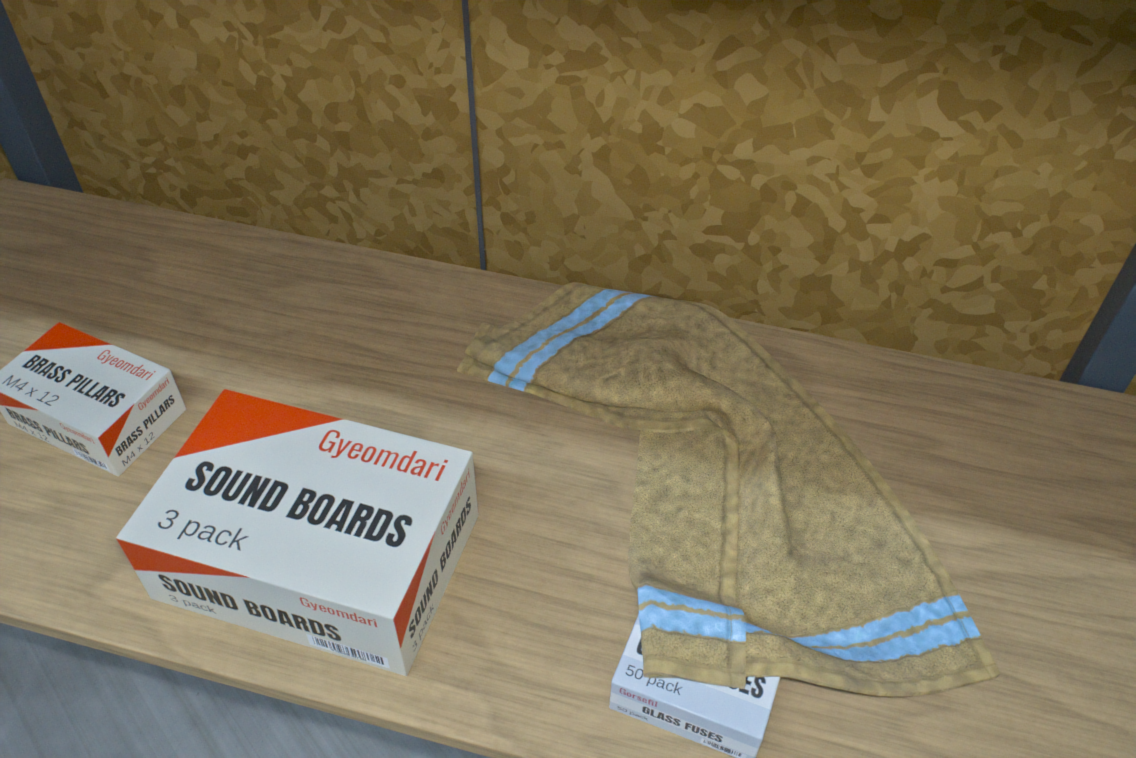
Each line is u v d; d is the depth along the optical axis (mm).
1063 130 805
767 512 753
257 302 935
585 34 853
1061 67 769
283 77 970
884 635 711
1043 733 668
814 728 668
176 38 970
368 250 986
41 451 814
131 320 916
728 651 652
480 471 807
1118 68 758
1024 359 982
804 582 726
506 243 1049
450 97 937
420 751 944
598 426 840
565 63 878
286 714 966
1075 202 847
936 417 853
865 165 874
